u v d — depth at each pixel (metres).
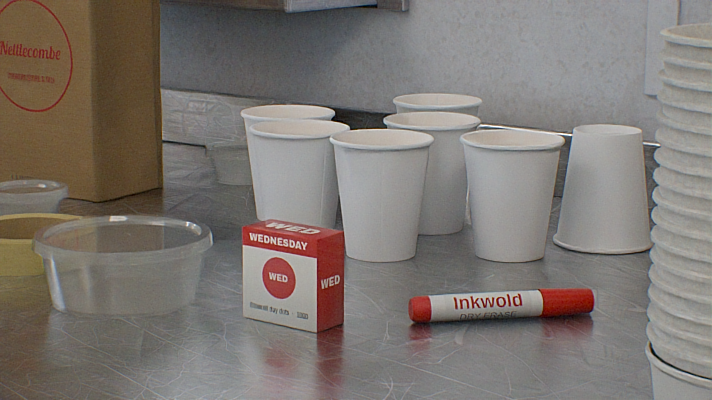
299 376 0.902
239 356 0.939
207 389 0.878
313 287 0.983
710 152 0.605
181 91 1.678
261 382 0.891
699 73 0.607
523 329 0.999
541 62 1.429
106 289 1.090
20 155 1.422
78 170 1.386
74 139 1.383
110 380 0.893
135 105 1.420
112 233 1.263
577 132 1.212
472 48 1.471
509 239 1.168
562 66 1.417
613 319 1.023
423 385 0.887
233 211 1.349
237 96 1.633
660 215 0.645
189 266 1.156
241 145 1.638
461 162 1.253
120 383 0.888
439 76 1.499
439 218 1.259
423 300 1.006
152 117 1.433
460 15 1.473
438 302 1.007
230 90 1.660
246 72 1.643
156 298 1.068
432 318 1.007
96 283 1.106
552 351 0.953
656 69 1.358
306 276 0.985
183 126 1.684
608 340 0.976
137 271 1.141
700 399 0.627
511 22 1.441
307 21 1.584
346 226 1.181
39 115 1.403
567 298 1.023
